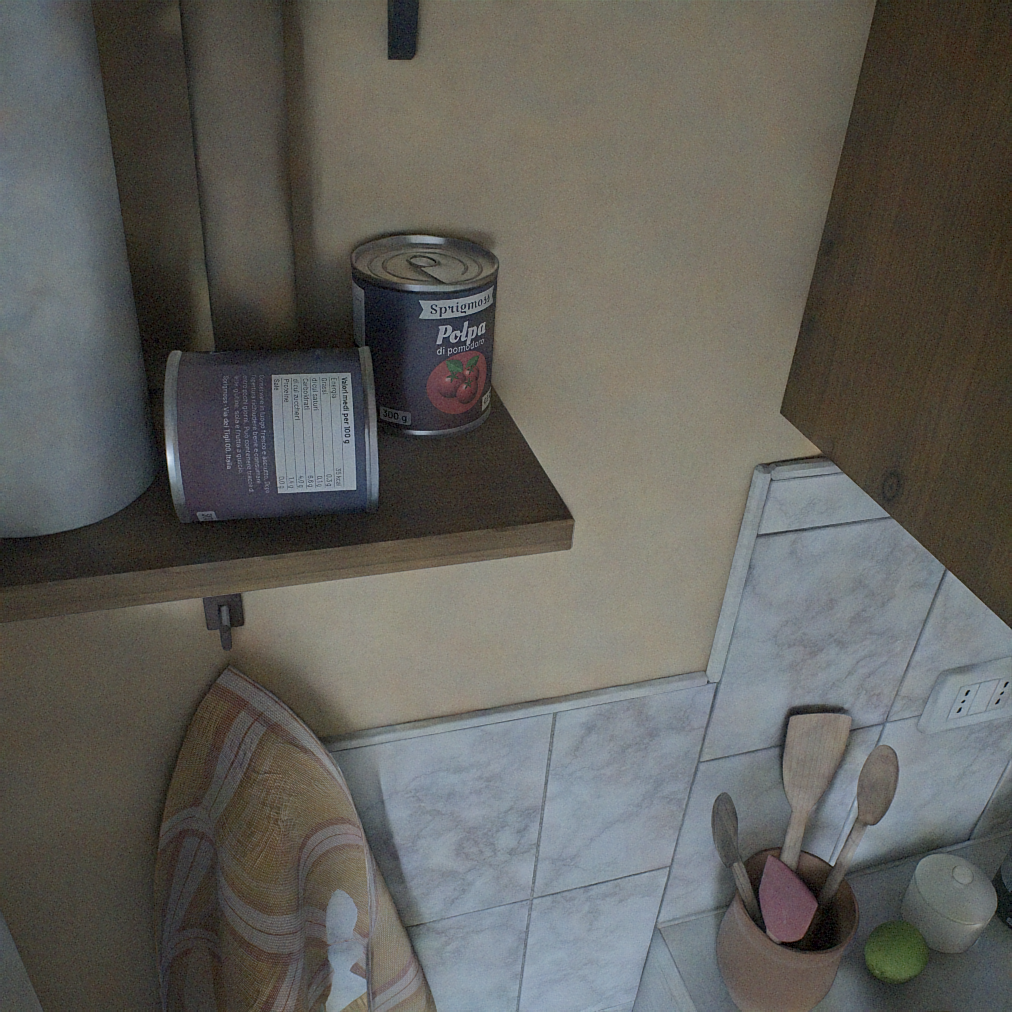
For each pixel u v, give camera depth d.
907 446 0.543
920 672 0.877
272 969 0.699
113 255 0.383
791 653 0.805
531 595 0.694
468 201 0.521
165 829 0.673
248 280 0.453
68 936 0.751
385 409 0.491
